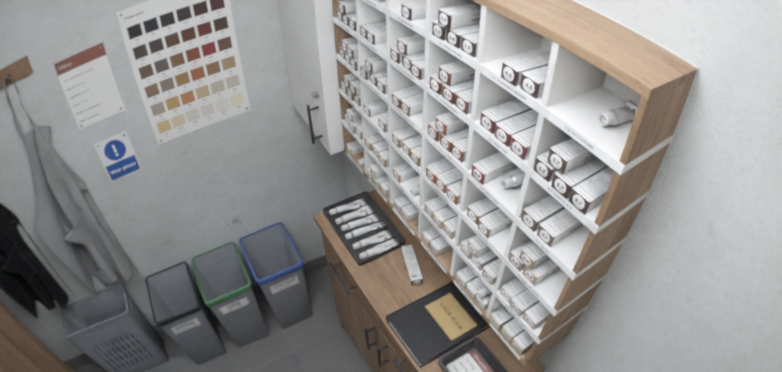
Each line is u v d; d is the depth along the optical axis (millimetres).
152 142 1617
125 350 1897
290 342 2295
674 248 706
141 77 1431
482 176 900
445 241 1260
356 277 1526
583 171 704
